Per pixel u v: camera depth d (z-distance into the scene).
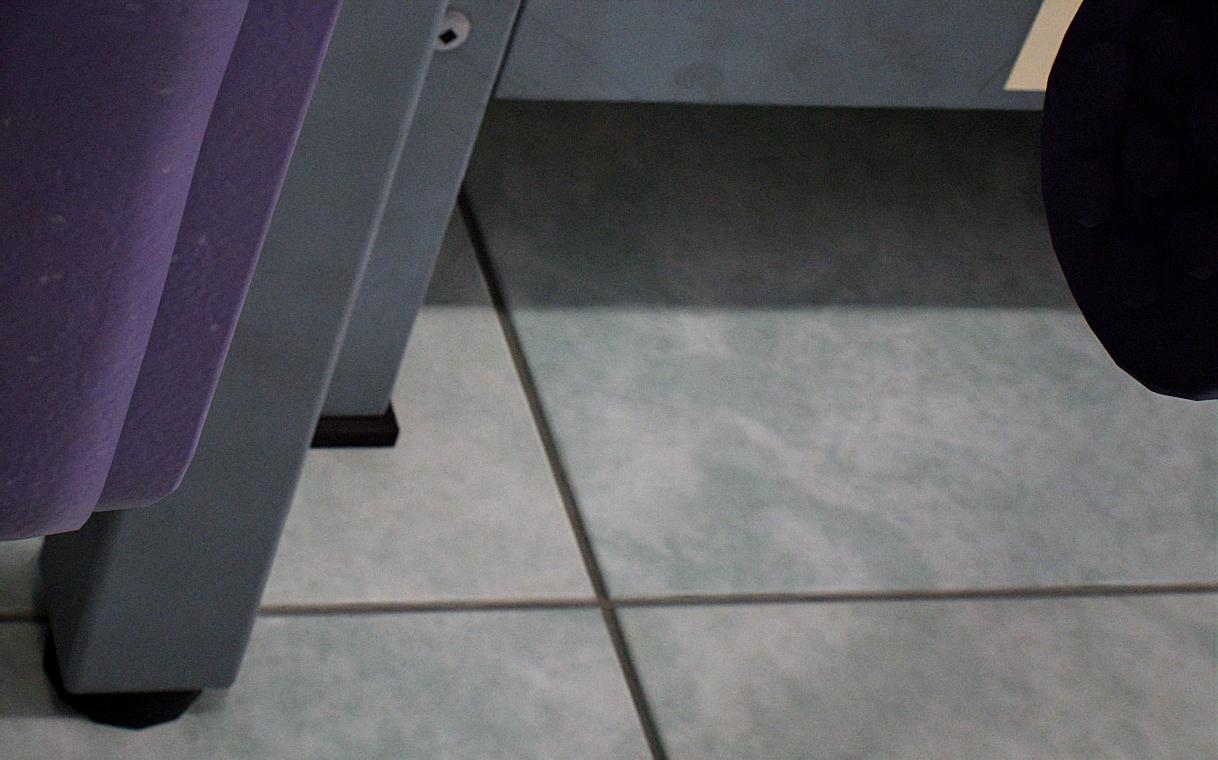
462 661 0.725
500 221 0.835
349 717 0.707
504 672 0.725
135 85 0.098
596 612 0.744
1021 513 0.796
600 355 0.806
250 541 0.658
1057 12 0.724
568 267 0.827
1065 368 0.839
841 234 0.859
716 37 0.709
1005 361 0.836
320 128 0.588
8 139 0.100
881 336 0.833
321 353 0.627
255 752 0.695
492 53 0.697
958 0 0.716
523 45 0.699
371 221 0.606
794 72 0.720
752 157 0.875
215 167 0.103
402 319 0.745
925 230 0.867
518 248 0.829
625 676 0.734
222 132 0.102
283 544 0.739
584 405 0.792
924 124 0.901
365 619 0.728
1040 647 0.765
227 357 0.622
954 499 0.795
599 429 0.787
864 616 0.760
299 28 0.099
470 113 0.707
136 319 0.106
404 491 0.759
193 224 0.104
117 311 0.106
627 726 0.721
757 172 0.871
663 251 0.839
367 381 0.756
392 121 0.591
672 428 0.793
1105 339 0.137
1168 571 0.792
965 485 0.799
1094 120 0.137
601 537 0.761
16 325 0.105
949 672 0.753
